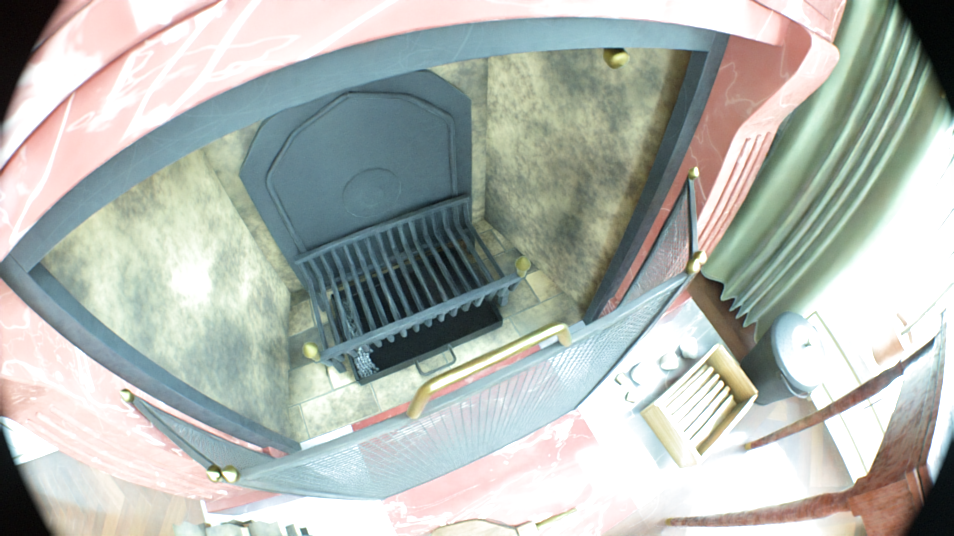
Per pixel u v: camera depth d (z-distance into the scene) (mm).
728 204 597
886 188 411
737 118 421
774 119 454
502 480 794
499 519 735
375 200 942
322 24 135
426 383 268
